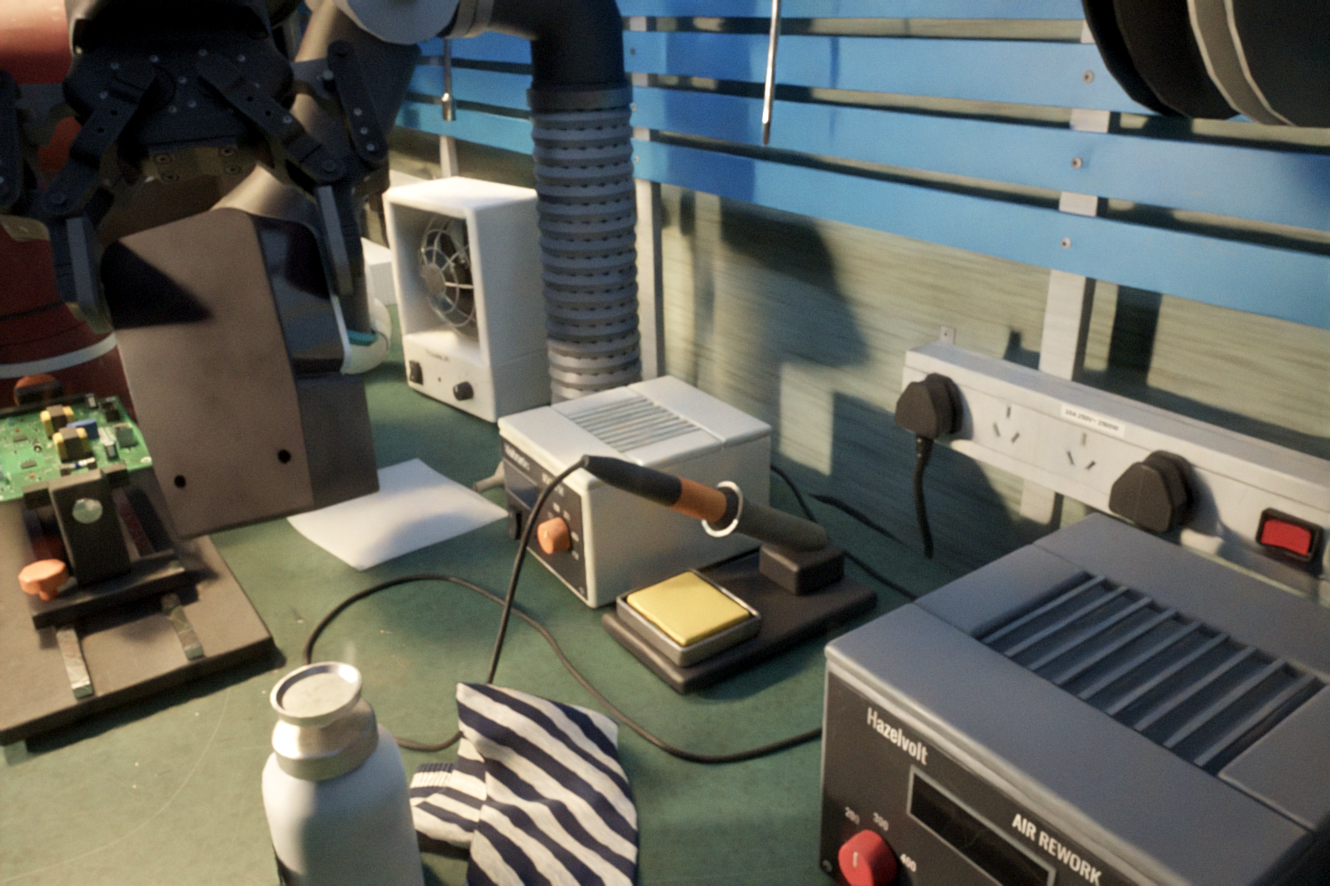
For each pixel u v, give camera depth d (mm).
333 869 422
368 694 605
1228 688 397
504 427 725
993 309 719
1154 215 606
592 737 539
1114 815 330
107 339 927
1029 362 705
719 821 506
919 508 692
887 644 419
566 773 516
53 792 536
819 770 537
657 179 915
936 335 768
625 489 563
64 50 732
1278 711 384
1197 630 427
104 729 582
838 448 892
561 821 497
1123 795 338
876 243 794
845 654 414
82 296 359
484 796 519
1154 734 374
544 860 470
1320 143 524
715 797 521
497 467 891
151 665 607
